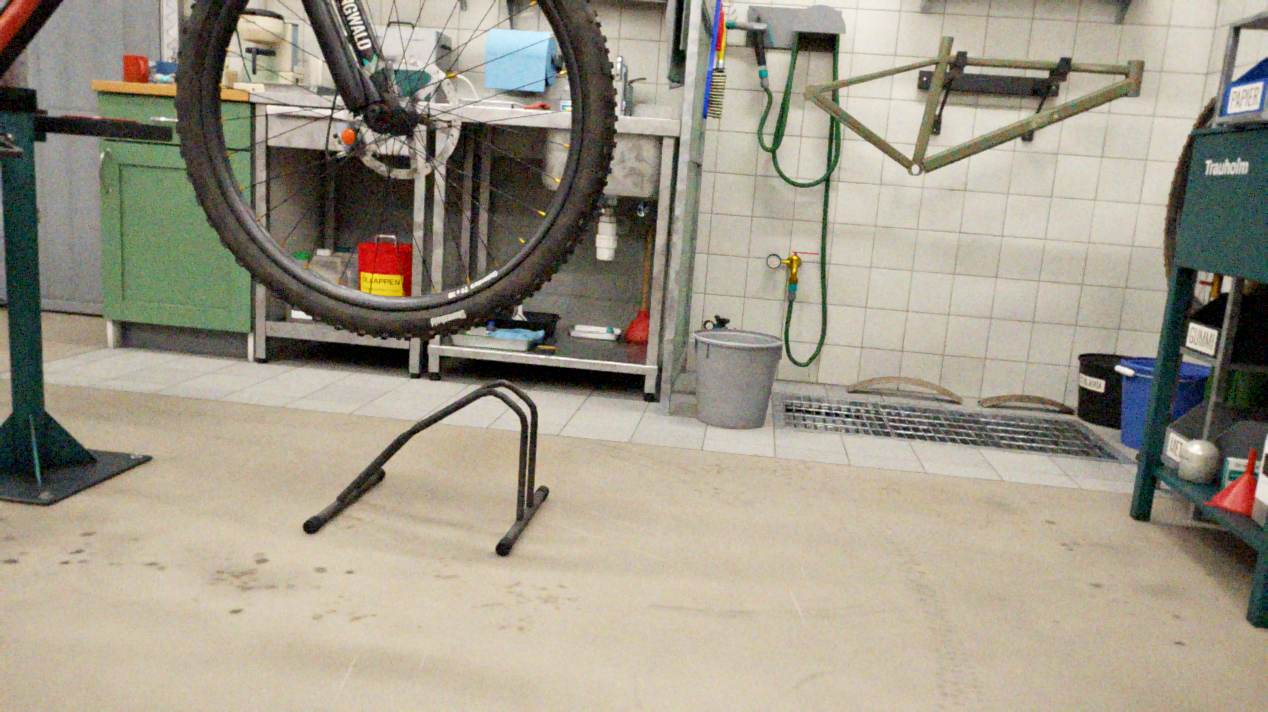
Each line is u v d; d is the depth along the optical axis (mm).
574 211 1546
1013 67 3149
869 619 1686
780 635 1601
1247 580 2000
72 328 3698
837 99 3432
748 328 3704
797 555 1955
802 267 3641
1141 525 2303
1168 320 2251
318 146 3179
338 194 3800
